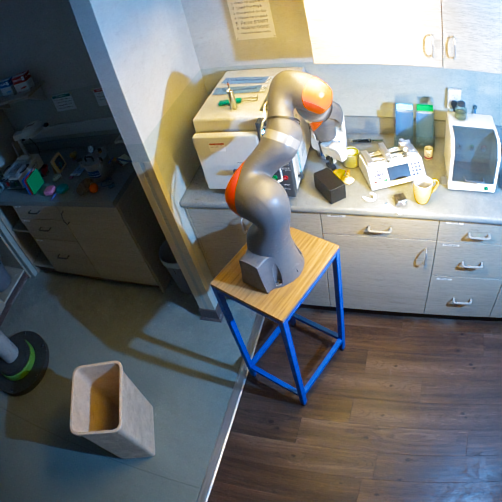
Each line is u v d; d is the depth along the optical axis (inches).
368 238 79.92
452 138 67.42
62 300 122.46
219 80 89.89
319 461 78.72
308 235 74.65
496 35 53.31
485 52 56.28
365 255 83.50
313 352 96.76
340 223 79.07
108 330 111.70
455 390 82.13
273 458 81.07
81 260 116.22
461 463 70.50
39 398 99.44
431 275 82.65
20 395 100.50
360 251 83.06
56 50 91.91
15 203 104.13
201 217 87.90
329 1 58.70
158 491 79.02
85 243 108.99
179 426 89.59
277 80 58.85
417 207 72.06
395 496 69.67
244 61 84.94
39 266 132.56
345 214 75.98
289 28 76.84
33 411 96.76
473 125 68.63
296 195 79.86
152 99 72.55
